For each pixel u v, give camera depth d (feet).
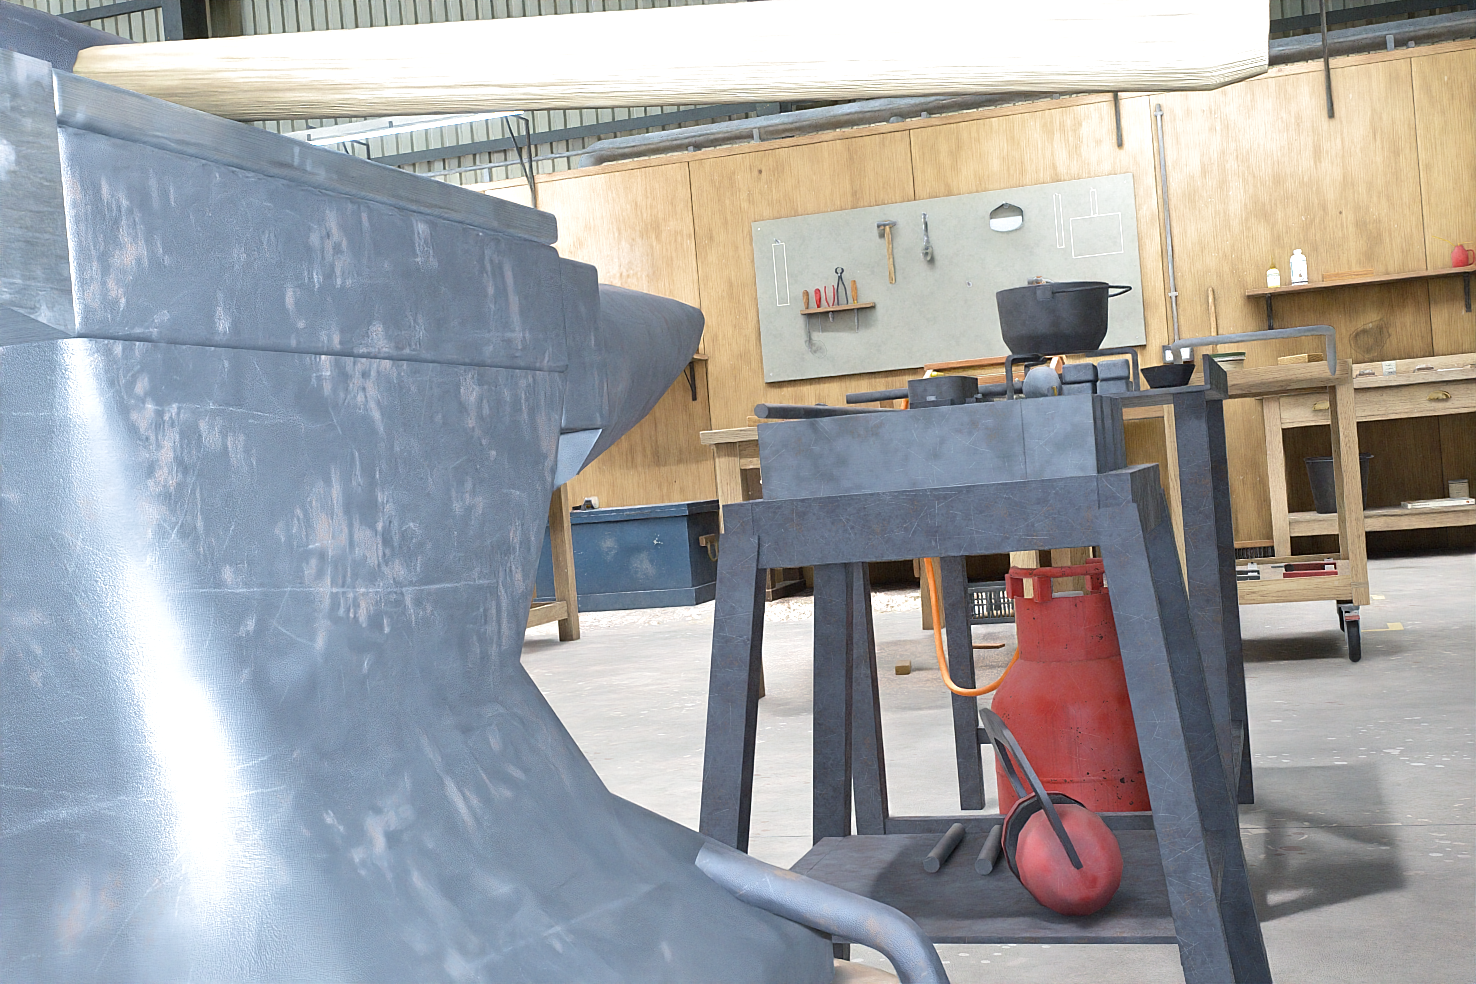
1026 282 29.052
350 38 1.418
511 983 1.496
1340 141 27.526
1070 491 4.797
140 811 1.387
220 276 1.421
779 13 1.305
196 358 1.381
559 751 1.894
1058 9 1.233
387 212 1.702
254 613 1.437
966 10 1.256
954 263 29.402
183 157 1.389
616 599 29.146
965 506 4.887
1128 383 8.681
